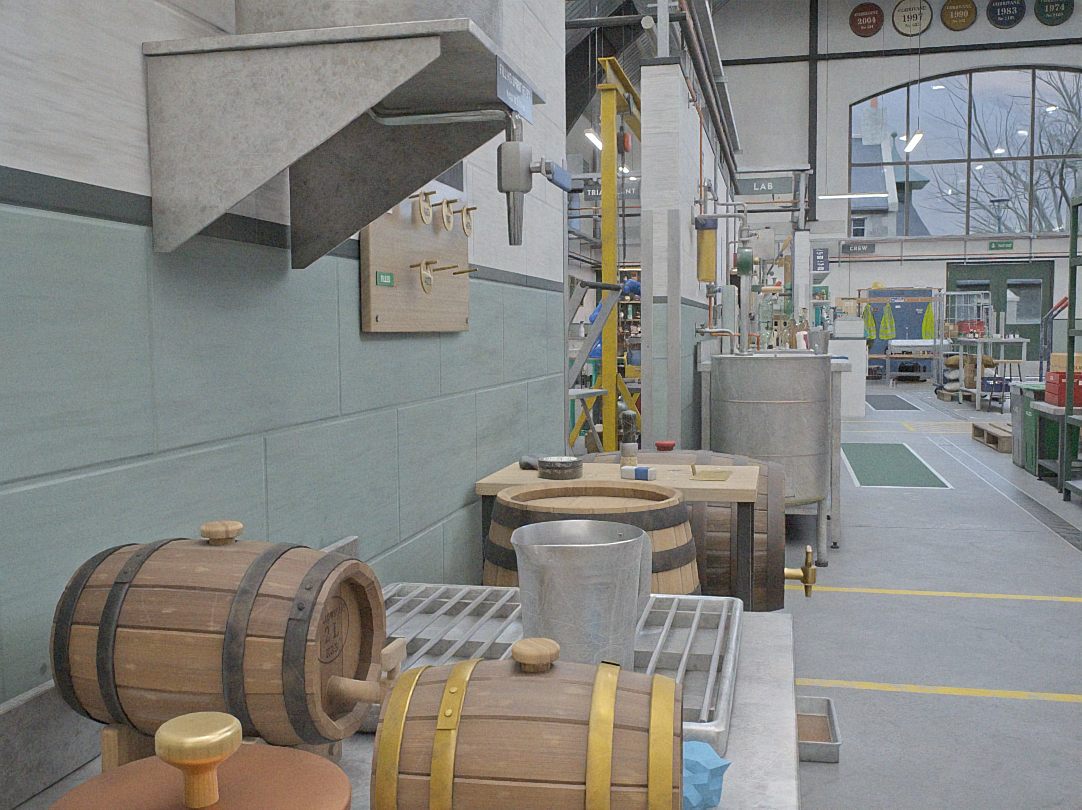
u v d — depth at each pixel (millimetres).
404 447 1741
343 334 1495
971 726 2709
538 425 2705
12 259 850
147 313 1032
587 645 940
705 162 5711
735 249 9146
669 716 596
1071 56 20273
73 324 924
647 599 1052
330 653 815
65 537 916
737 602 1281
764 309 21566
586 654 941
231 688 752
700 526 2463
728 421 4408
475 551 2152
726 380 4406
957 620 3687
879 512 5849
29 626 873
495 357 2293
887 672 3139
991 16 20472
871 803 2276
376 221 1561
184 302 1096
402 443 1732
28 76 867
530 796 576
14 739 807
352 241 1524
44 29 885
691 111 4809
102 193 963
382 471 1645
